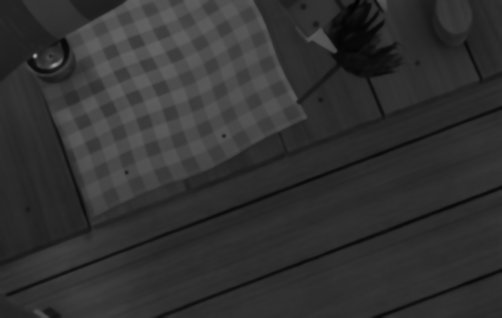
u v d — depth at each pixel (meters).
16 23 0.944
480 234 2.111
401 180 2.145
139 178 1.411
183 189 1.406
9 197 1.416
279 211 2.145
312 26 1.057
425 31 1.437
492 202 2.125
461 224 2.118
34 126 1.437
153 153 1.418
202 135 1.420
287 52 1.441
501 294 2.083
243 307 2.104
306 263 2.118
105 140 1.426
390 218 2.129
